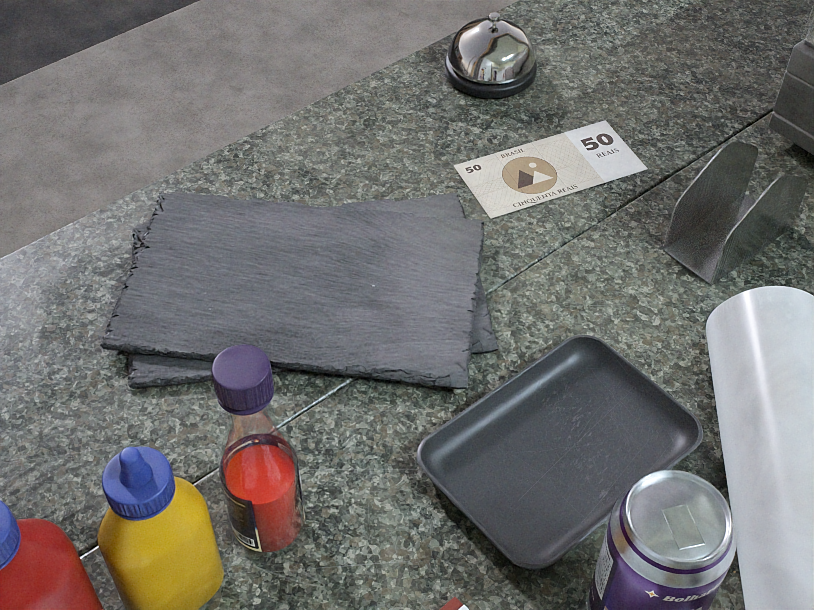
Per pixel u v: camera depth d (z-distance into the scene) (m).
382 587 0.667
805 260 0.849
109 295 0.822
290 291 0.807
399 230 0.849
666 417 0.743
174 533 0.589
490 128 0.952
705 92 0.986
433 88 0.989
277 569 0.674
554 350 0.766
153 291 0.807
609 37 1.041
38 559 0.530
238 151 0.932
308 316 0.791
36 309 0.813
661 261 0.848
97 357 0.783
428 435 0.719
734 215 0.879
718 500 0.571
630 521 0.559
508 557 0.661
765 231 0.837
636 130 0.951
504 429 0.740
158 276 0.816
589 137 0.944
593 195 0.897
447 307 0.797
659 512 0.566
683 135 0.947
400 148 0.935
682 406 0.735
